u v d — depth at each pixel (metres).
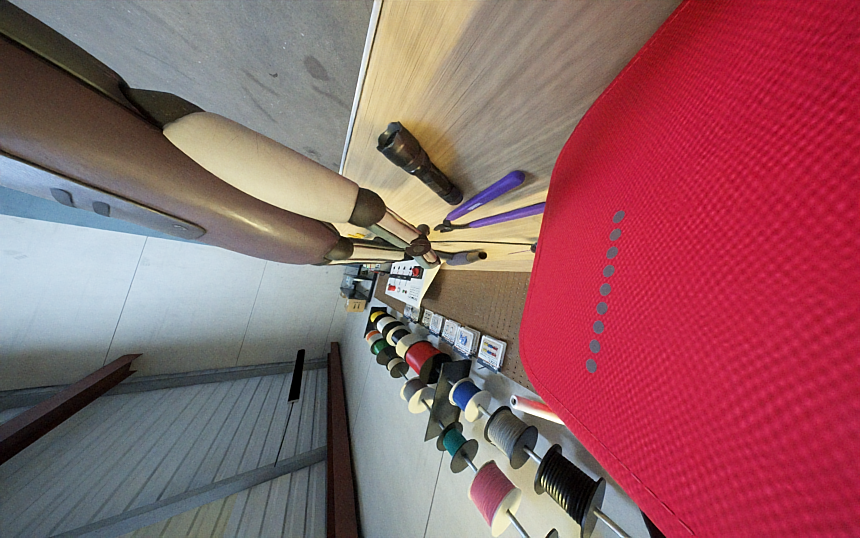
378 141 0.161
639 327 0.059
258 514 1.407
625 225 0.072
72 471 1.421
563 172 0.125
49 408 1.521
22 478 1.340
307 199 0.059
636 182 0.071
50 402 1.563
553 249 0.115
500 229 0.378
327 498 1.491
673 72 0.067
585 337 0.078
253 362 2.830
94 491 1.359
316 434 2.078
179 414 1.974
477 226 0.346
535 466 0.531
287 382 2.693
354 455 1.648
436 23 0.090
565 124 0.132
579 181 0.106
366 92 0.130
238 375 2.543
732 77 0.051
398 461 1.082
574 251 0.096
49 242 1.886
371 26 0.095
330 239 0.075
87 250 2.004
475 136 0.154
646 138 0.072
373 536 1.116
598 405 0.066
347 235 0.651
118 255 2.111
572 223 0.103
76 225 1.956
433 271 1.077
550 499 0.487
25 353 1.865
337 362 2.871
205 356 2.549
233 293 2.649
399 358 1.179
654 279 0.058
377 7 0.088
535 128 0.139
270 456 1.777
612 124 0.091
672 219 0.057
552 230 0.122
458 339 0.808
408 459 1.011
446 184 0.211
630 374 0.058
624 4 0.076
